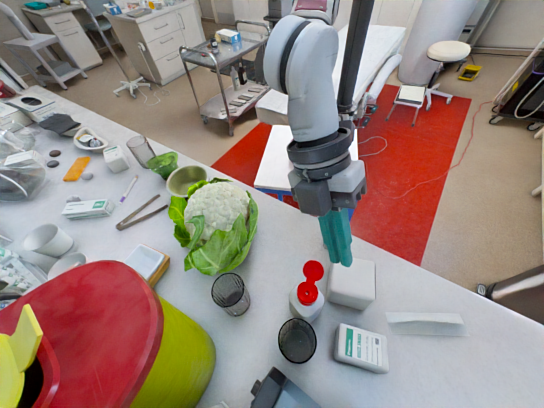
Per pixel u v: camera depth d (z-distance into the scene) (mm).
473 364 424
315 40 175
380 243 1649
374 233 1701
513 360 426
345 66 658
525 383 408
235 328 485
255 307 508
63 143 959
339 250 302
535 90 2027
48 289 259
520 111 2157
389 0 2948
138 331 225
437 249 1589
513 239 1598
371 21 3175
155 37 3094
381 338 408
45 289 259
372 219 1776
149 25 2986
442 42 2391
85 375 207
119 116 3036
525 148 2108
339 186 233
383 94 2873
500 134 2248
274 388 365
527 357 428
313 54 180
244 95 2658
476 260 1526
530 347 436
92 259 614
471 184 1909
